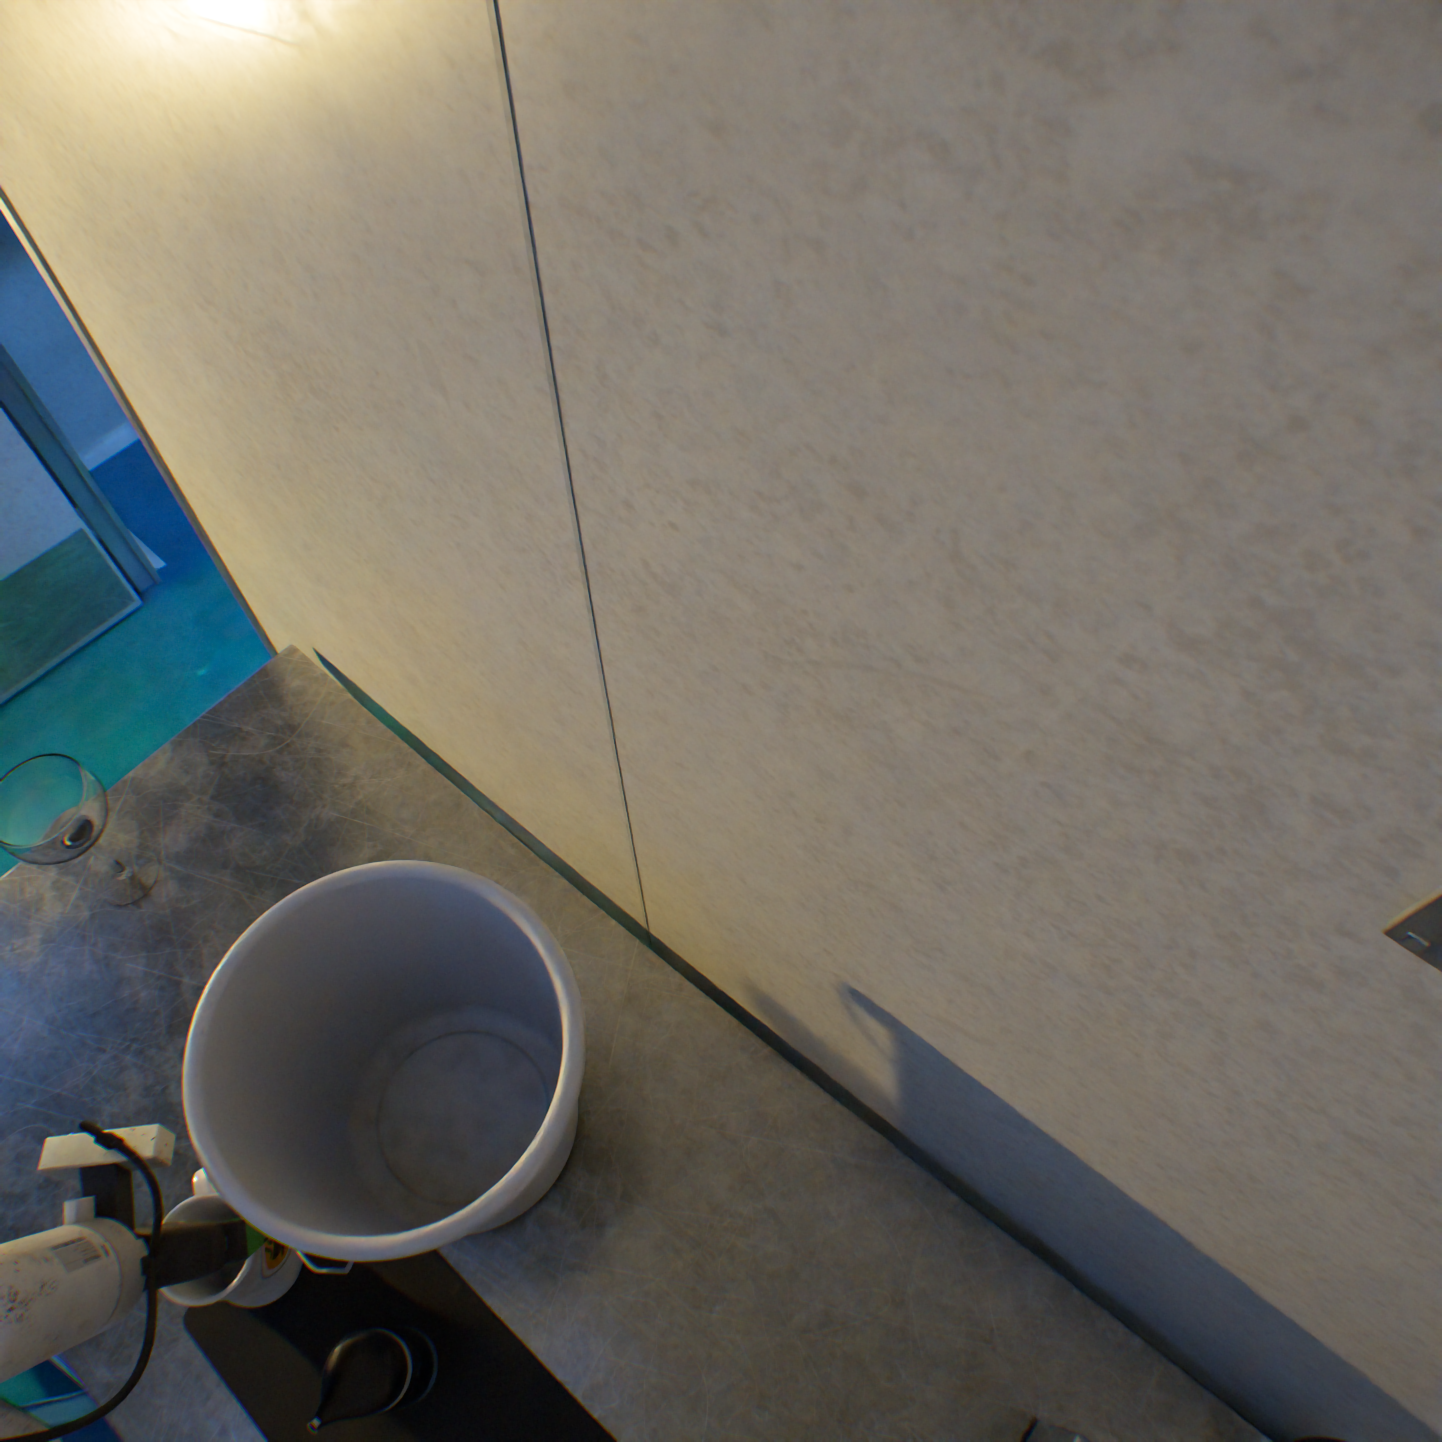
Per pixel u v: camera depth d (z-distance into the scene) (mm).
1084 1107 610
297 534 932
